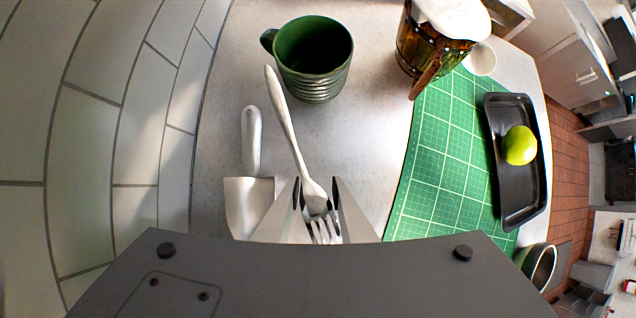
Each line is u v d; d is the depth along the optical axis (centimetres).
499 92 25.1
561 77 69.3
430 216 26.8
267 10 30.0
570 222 103.5
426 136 27.4
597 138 81.0
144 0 12.1
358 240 8.8
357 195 27.7
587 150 105.4
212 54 29.7
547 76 79.6
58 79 6.2
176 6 17.4
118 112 13.8
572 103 85.4
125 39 12.0
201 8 22.6
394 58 28.7
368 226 9.9
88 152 10.7
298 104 28.7
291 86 24.1
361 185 27.8
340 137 28.2
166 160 22.6
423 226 26.7
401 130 28.0
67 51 6.2
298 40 24.5
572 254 99.6
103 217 12.5
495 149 24.6
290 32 22.1
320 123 28.4
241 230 26.7
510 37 29.8
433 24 15.4
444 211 26.7
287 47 24.3
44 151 6.1
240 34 29.9
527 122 26.5
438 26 15.0
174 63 20.9
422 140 27.4
